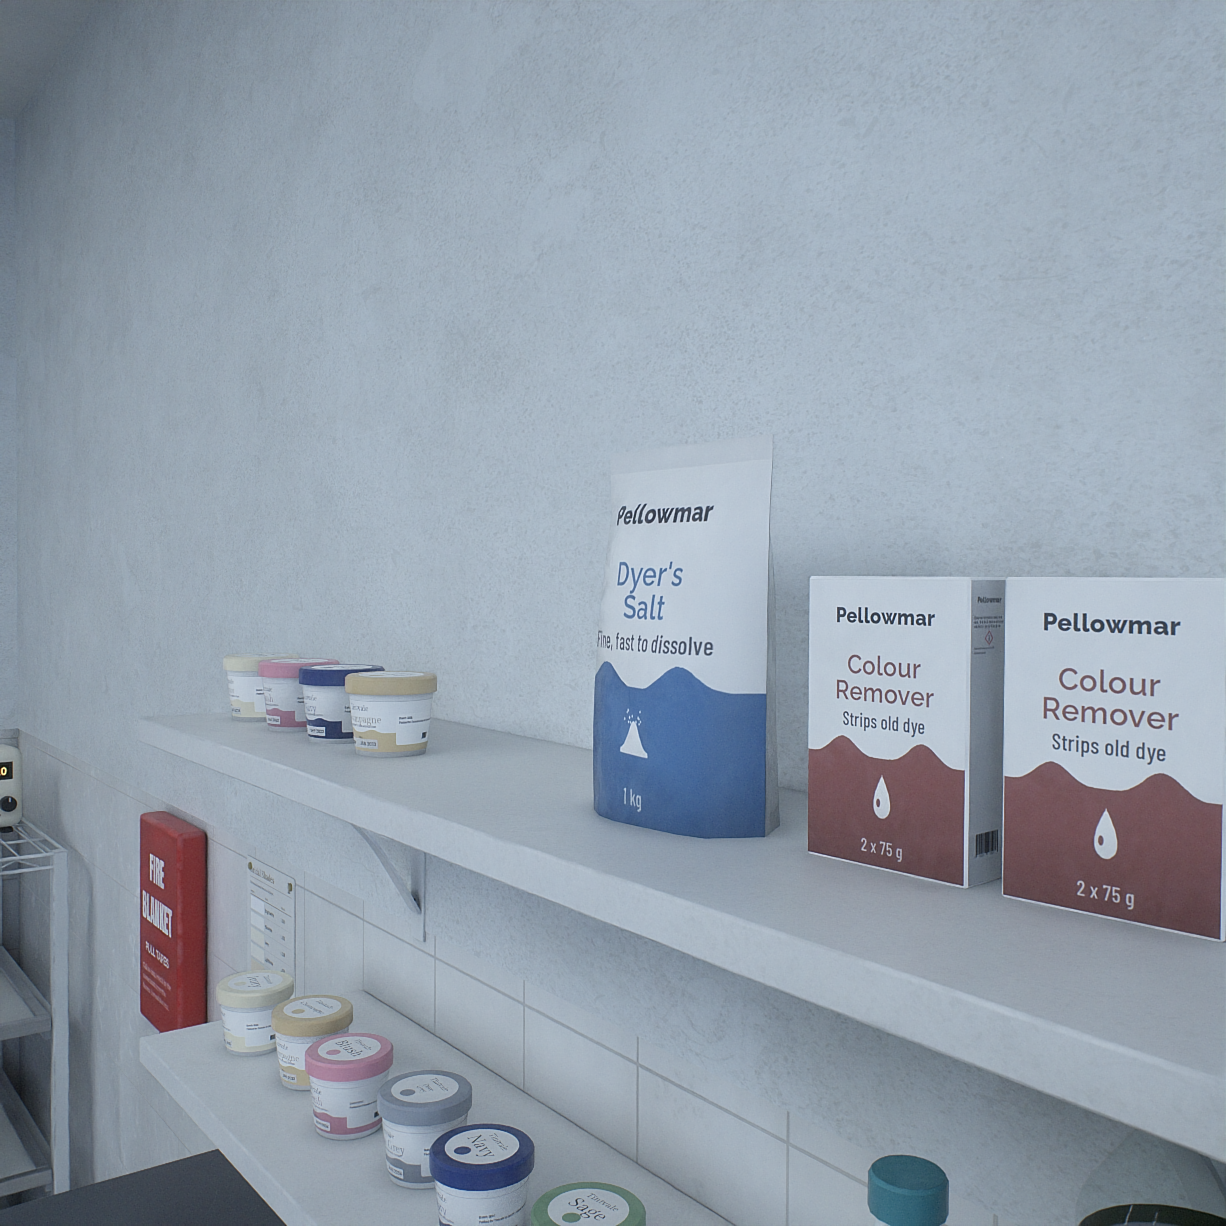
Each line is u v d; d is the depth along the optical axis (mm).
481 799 699
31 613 2450
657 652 616
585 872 537
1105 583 459
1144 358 558
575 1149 885
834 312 710
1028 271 606
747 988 774
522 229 978
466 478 1053
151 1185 1067
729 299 782
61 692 2250
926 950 420
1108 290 572
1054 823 474
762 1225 765
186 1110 987
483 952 1037
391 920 1175
